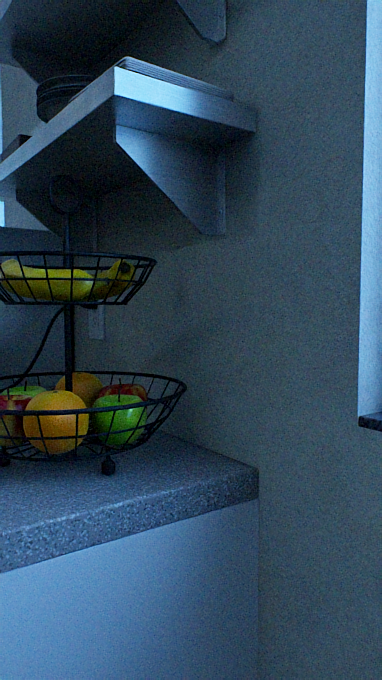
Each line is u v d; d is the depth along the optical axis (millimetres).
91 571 528
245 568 655
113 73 521
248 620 664
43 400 580
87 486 592
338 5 529
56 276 602
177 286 801
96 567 531
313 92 561
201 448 749
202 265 744
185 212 672
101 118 588
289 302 604
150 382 884
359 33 510
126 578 553
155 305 859
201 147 681
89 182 897
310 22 561
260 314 646
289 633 626
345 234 534
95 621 534
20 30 879
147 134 632
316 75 557
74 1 795
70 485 596
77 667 525
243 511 647
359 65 512
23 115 1401
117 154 729
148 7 811
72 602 518
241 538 648
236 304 684
